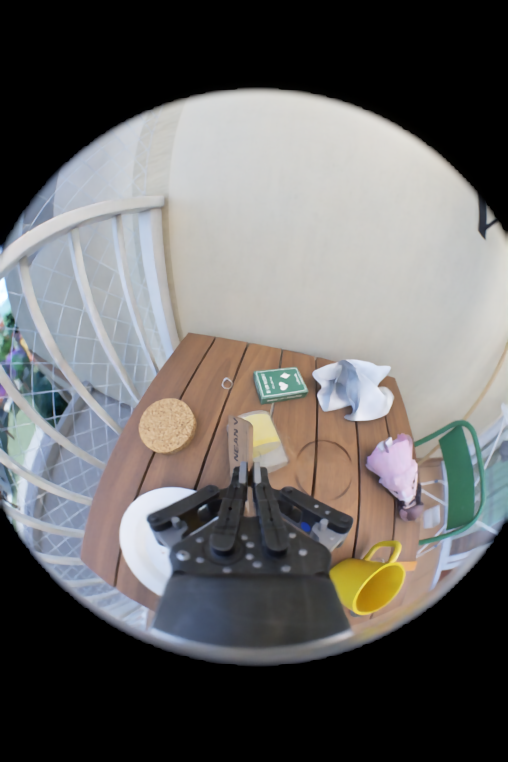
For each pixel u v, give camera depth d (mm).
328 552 55
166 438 245
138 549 124
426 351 352
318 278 319
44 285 372
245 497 126
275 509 88
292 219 241
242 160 154
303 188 188
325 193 186
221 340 440
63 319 552
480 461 168
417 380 430
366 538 165
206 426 287
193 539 64
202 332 485
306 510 92
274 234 271
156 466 228
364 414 308
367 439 289
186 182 190
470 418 468
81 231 229
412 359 386
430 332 311
